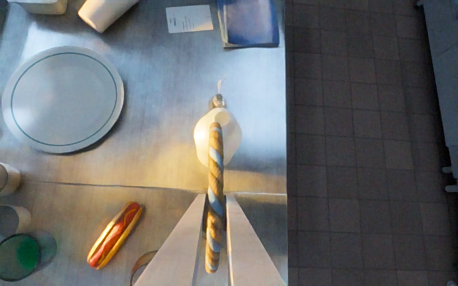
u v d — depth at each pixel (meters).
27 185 0.540
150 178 0.566
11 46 0.607
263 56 0.664
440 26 1.603
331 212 1.489
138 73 0.621
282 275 0.545
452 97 1.494
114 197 0.550
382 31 1.823
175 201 0.560
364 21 1.828
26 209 0.523
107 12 0.591
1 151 0.551
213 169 0.169
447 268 1.475
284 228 0.568
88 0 0.580
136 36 0.643
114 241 0.505
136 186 0.560
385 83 1.725
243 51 0.662
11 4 0.632
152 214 0.549
